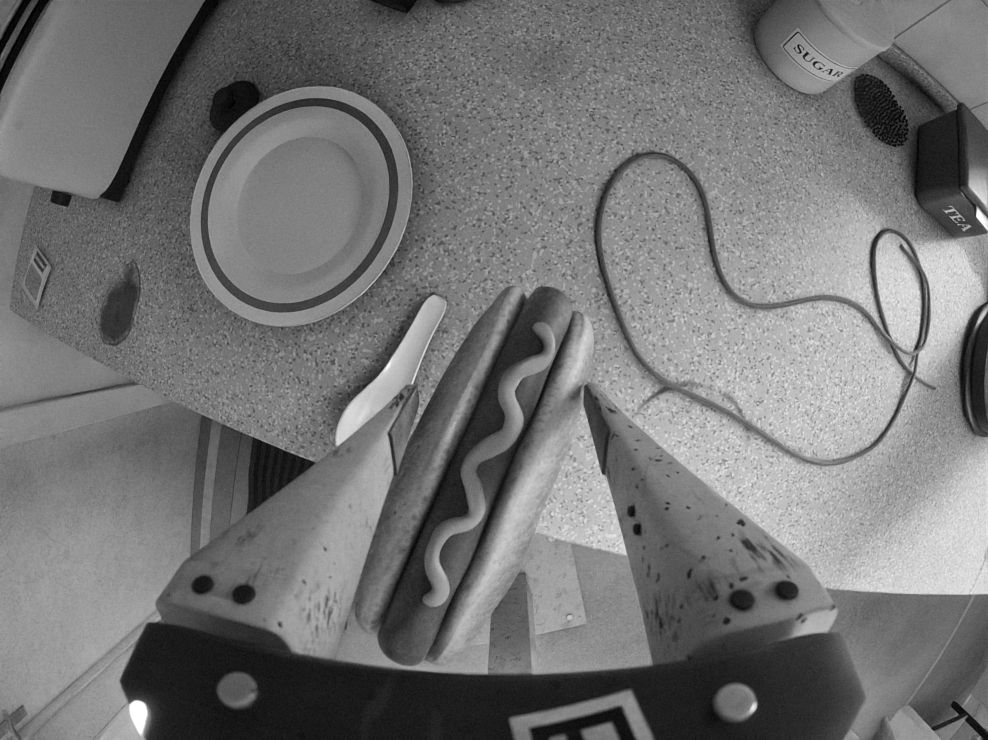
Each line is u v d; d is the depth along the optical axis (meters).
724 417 0.347
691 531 0.082
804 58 0.269
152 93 0.308
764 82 0.319
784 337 0.339
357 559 0.099
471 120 0.334
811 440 0.346
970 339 0.318
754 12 0.311
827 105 0.317
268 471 1.300
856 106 0.315
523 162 0.336
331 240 0.341
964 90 0.249
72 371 0.565
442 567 0.143
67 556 0.709
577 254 0.341
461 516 0.149
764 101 0.321
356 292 0.330
